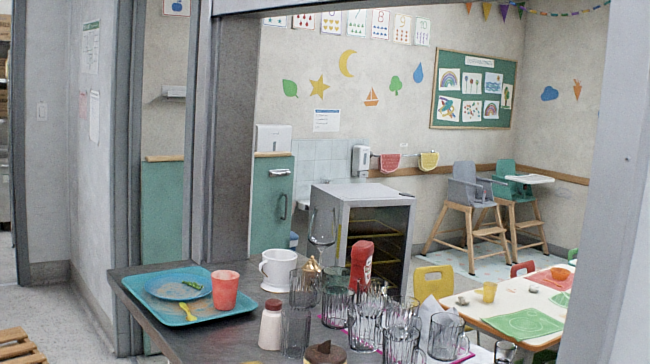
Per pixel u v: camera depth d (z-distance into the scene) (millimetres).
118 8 2482
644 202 671
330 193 3234
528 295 2773
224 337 1264
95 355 2810
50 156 3553
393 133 4559
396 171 4638
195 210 1727
